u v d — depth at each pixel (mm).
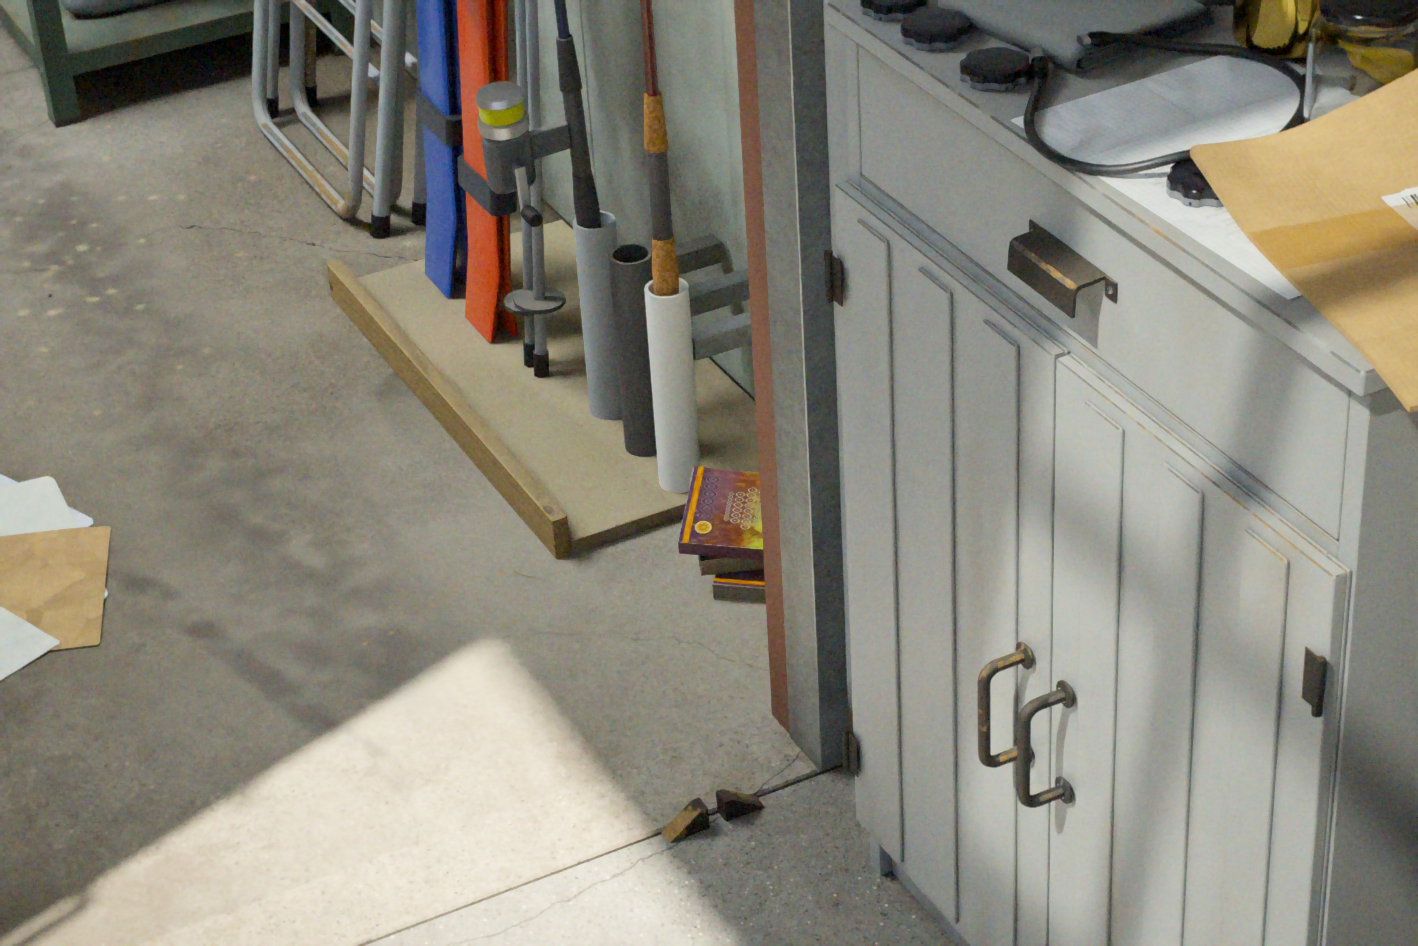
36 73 4127
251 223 3701
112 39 3966
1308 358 1698
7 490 3189
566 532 3012
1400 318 1693
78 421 3312
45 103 4040
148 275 3599
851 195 2187
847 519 2371
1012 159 1973
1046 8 2069
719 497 2976
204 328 3478
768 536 2653
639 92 3281
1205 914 2013
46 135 3953
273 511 3130
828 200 2390
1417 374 1646
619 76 3331
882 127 2136
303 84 3933
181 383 3371
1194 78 1987
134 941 2558
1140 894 2094
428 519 3101
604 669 2858
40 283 3596
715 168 3158
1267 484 1802
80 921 2585
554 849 2632
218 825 2687
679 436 3046
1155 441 1882
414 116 3940
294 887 2608
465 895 2586
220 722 2819
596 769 2726
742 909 2550
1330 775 1829
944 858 2387
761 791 2687
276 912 2580
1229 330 1789
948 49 2049
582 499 3085
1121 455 1923
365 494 3150
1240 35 2014
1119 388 1934
